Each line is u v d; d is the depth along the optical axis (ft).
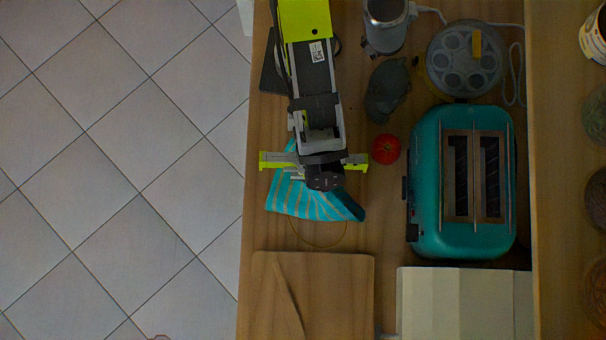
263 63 4.183
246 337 3.903
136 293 6.826
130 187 7.043
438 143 3.527
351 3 4.329
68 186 7.037
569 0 2.587
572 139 2.476
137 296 6.821
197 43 7.374
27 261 6.877
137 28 7.399
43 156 7.097
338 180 3.076
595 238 2.404
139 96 7.243
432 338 3.433
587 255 2.391
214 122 7.196
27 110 7.196
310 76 2.907
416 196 3.745
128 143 7.137
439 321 3.435
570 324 2.343
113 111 7.206
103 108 7.211
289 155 3.430
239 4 6.321
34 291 6.818
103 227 6.956
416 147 3.806
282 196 3.938
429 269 3.516
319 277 3.919
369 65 4.246
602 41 2.380
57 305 6.793
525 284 3.442
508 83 4.234
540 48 2.546
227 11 7.456
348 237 4.027
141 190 7.039
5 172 7.058
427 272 3.523
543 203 2.427
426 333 3.465
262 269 3.924
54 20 7.406
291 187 3.947
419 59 4.097
